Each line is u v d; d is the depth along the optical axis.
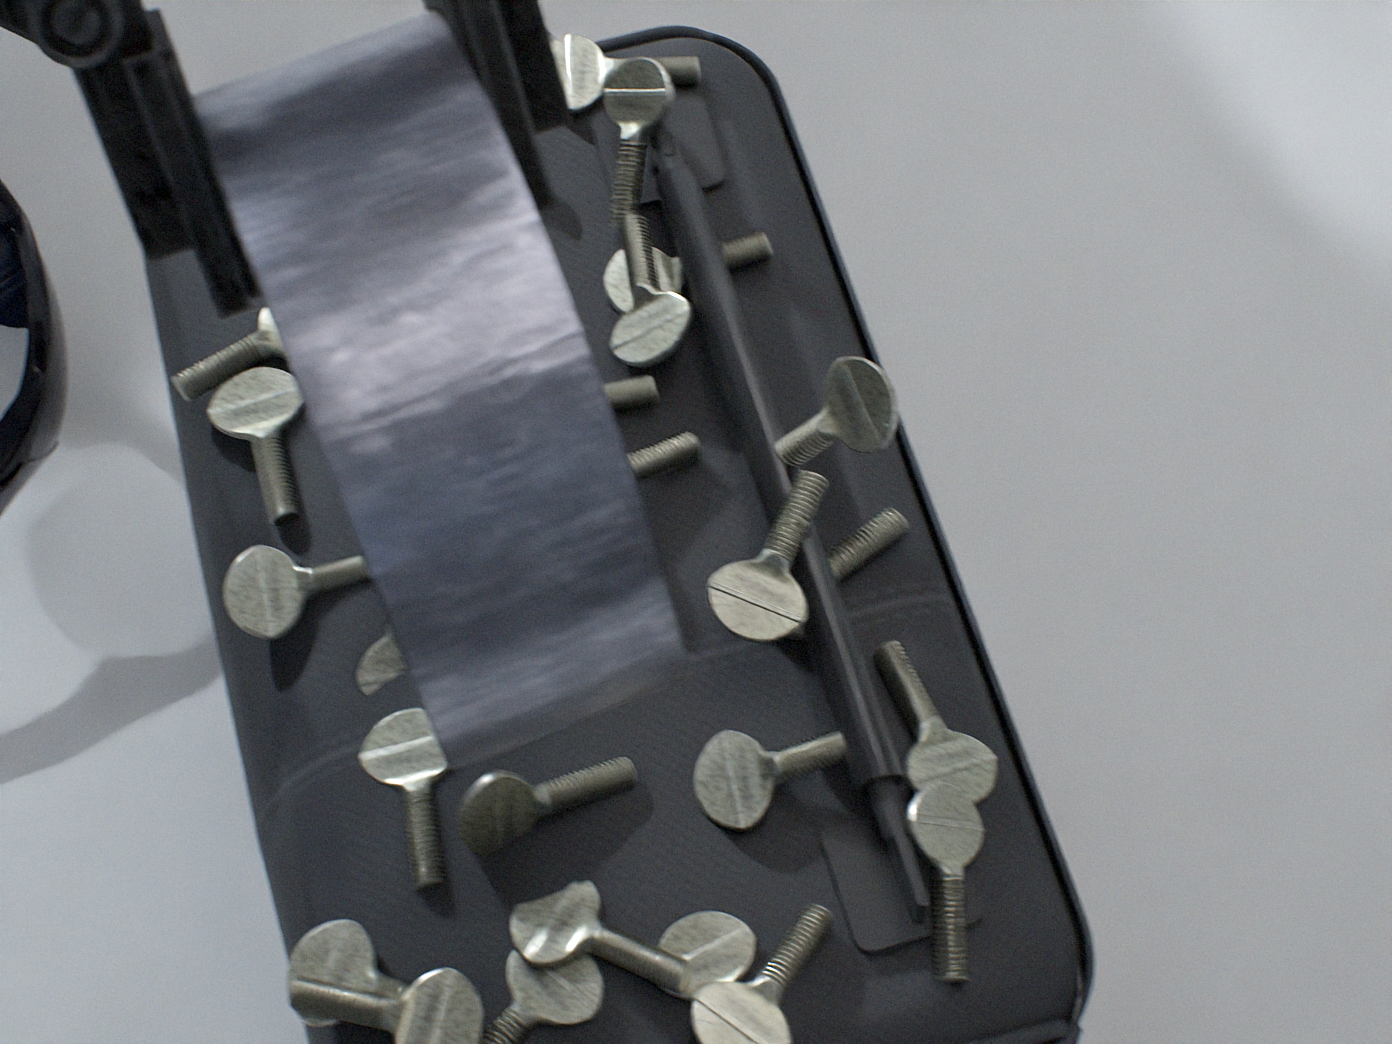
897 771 0.459
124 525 0.703
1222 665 0.677
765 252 0.520
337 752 0.477
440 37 0.344
